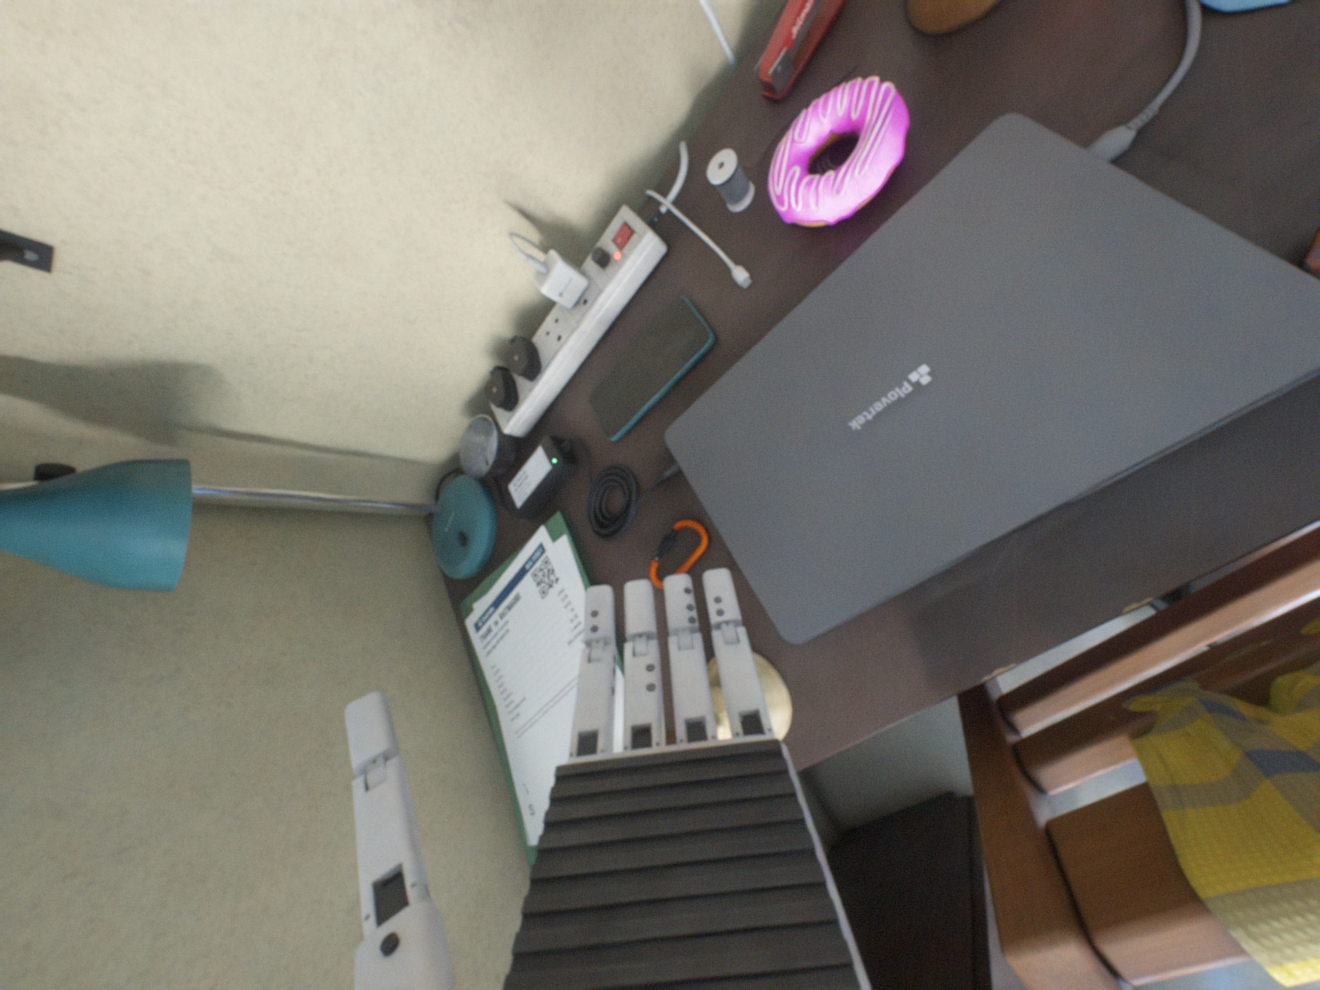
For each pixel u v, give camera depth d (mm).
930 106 321
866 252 319
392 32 331
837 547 313
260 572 548
